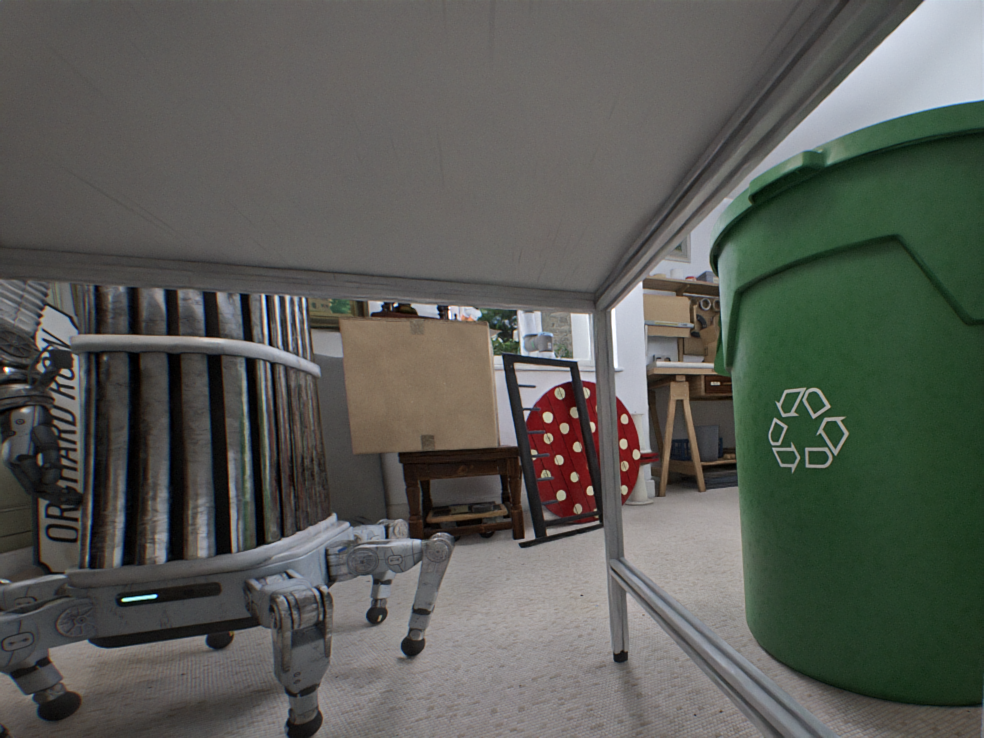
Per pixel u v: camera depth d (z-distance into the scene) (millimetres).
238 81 293
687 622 555
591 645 926
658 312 3337
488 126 350
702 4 257
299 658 598
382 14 253
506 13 256
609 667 836
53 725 697
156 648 972
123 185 399
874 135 570
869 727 637
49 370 582
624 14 261
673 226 474
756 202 694
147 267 555
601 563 1513
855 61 266
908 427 626
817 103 300
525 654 898
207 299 675
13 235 477
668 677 793
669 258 3603
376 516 2176
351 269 624
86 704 756
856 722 649
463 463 1810
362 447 1628
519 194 452
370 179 413
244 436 676
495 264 631
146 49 264
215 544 635
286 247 545
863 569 678
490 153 384
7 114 307
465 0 247
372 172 402
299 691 616
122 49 263
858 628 694
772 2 257
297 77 293
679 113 346
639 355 2883
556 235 549
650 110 341
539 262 632
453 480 2460
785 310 710
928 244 577
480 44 276
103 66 274
